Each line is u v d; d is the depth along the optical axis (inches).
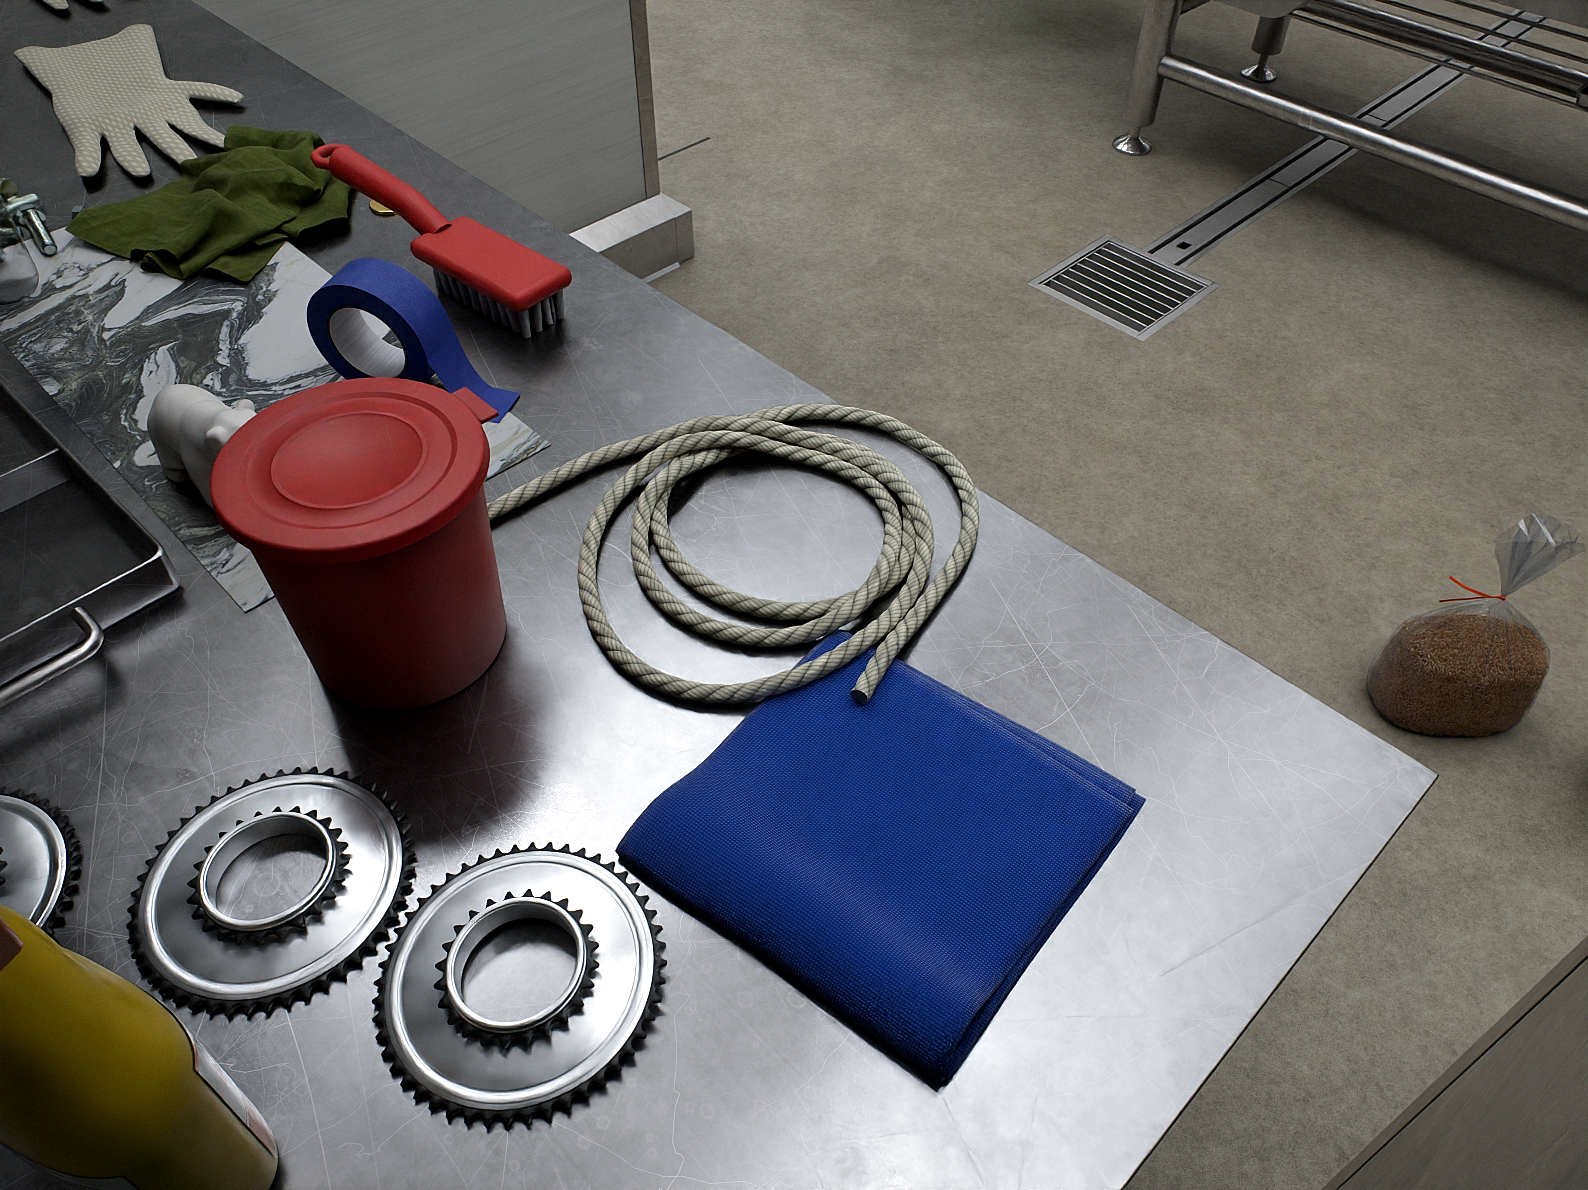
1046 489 83.15
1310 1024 56.89
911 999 19.74
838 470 29.97
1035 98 126.00
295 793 23.26
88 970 15.35
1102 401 90.13
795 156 116.43
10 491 28.67
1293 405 90.08
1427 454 86.29
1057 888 21.92
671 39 135.36
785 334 95.66
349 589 21.92
